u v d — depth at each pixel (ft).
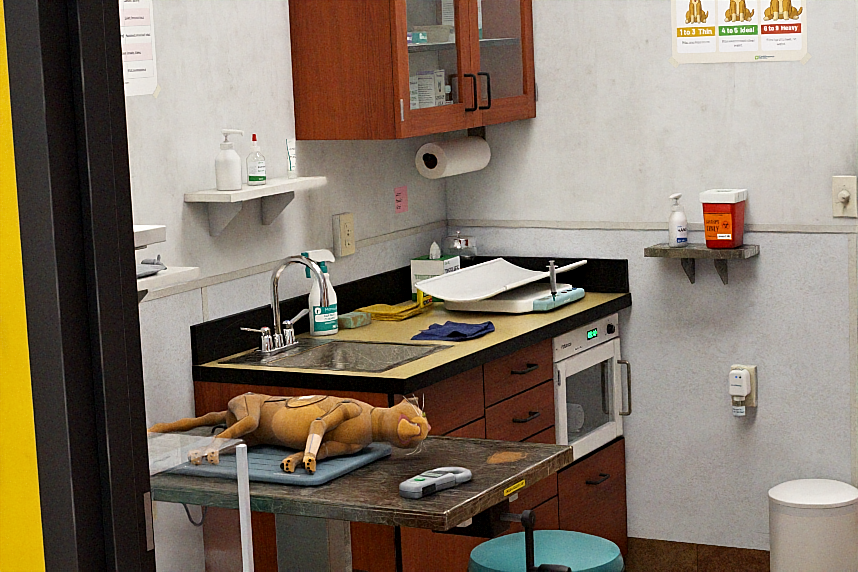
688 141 18.073
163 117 15.230
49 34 6.873
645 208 18.383
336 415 12.708
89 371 7.127
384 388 14.788
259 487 12.281
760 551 18.304
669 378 18.517
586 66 18.468
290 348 16.165
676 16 17.946
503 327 16.848
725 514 18.437
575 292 17.996
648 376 18.621
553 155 18.774
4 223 7.084
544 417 17.162
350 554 13.015
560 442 17.446
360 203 17.943
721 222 17.620
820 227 17.556
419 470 12.547
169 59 15.277
